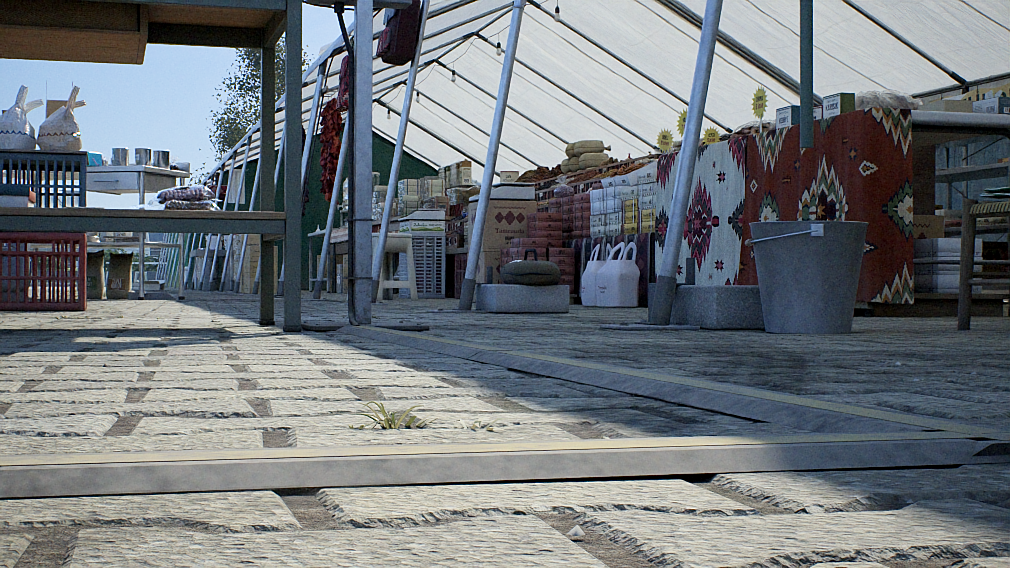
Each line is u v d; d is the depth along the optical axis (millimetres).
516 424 1116
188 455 783
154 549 572
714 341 2757
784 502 715
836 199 5159
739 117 14006
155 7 3391
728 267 5978
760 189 5721
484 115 19027
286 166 3155
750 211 5833
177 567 536
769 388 1495
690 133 3547
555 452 811
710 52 3558
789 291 3215
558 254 7890
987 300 5260
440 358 2059
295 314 3160
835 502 705
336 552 568
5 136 5325
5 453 900
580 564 546
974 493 742
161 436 1003
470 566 541
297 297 3161
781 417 1109
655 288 3624
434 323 3954
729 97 13565
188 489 728
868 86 11650
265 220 3146
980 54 10124
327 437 992
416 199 13829
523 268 5368
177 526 642
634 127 16166
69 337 2789
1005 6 9248
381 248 7382
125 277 9336
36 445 944
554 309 5409
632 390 1412
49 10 3130
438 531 616
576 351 2302
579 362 1749
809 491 742
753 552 568
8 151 5269
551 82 16042
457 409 1243
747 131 8675
